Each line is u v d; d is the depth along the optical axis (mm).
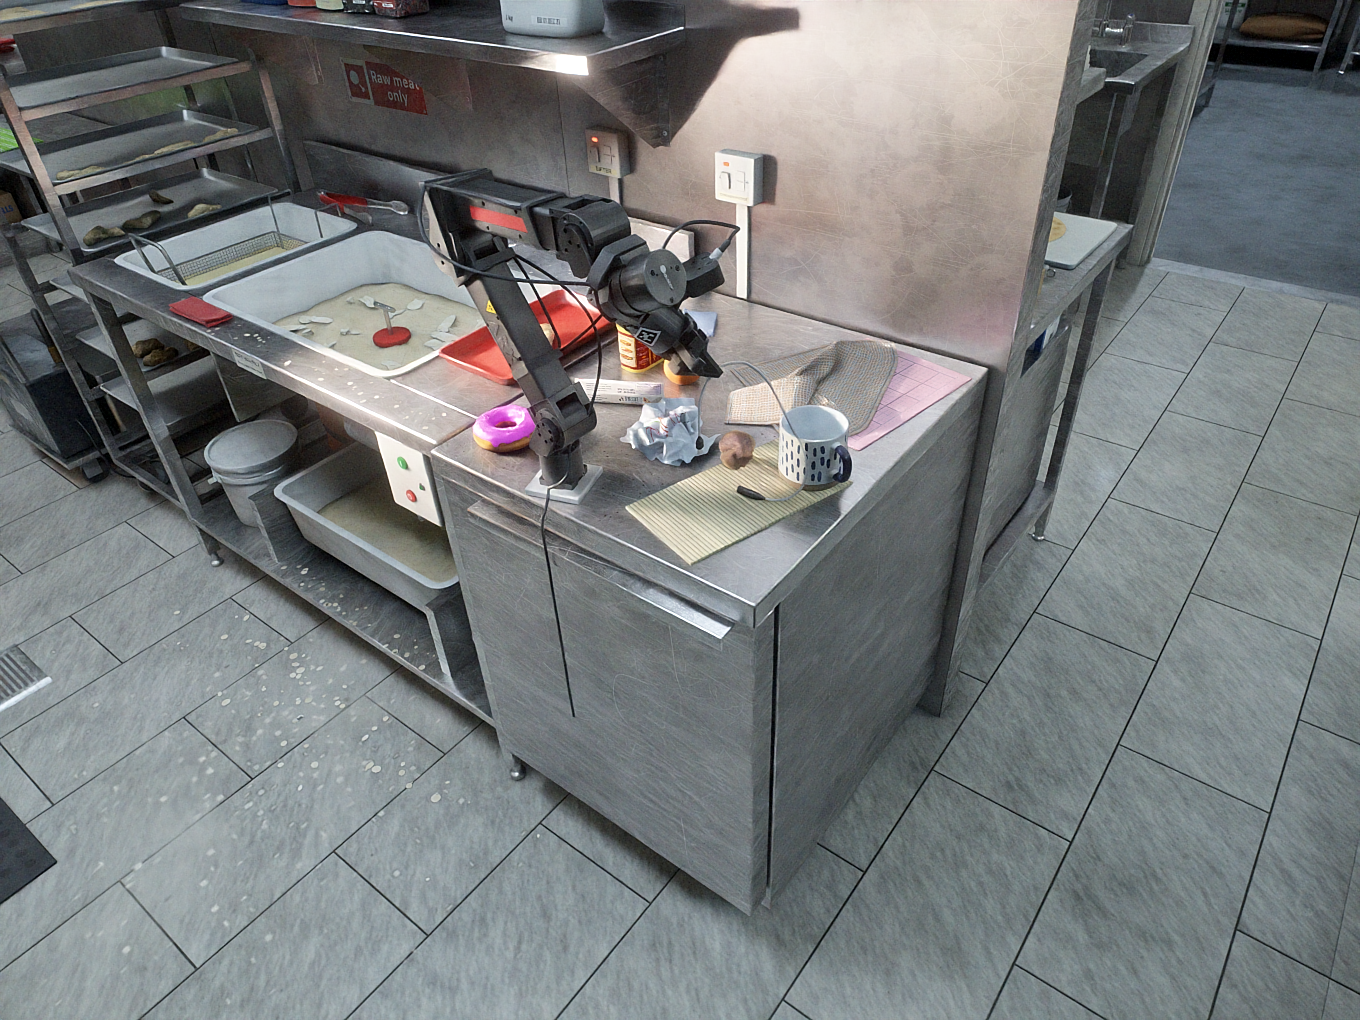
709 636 1162
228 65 2316
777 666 1257
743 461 1335
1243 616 2314
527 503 1328
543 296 1816
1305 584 2397
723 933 1713
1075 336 3548
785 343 1668
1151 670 2184
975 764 1991
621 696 1457
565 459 1283
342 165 2389
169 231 2339
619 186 1884
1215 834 1834
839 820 1894
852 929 1709
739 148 1666
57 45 3140
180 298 1944
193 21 2553
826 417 1319
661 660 1328
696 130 1704
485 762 2048
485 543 1481
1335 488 2718
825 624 1347
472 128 2074
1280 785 1918
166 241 2210
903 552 1533
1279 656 2202
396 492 1633
